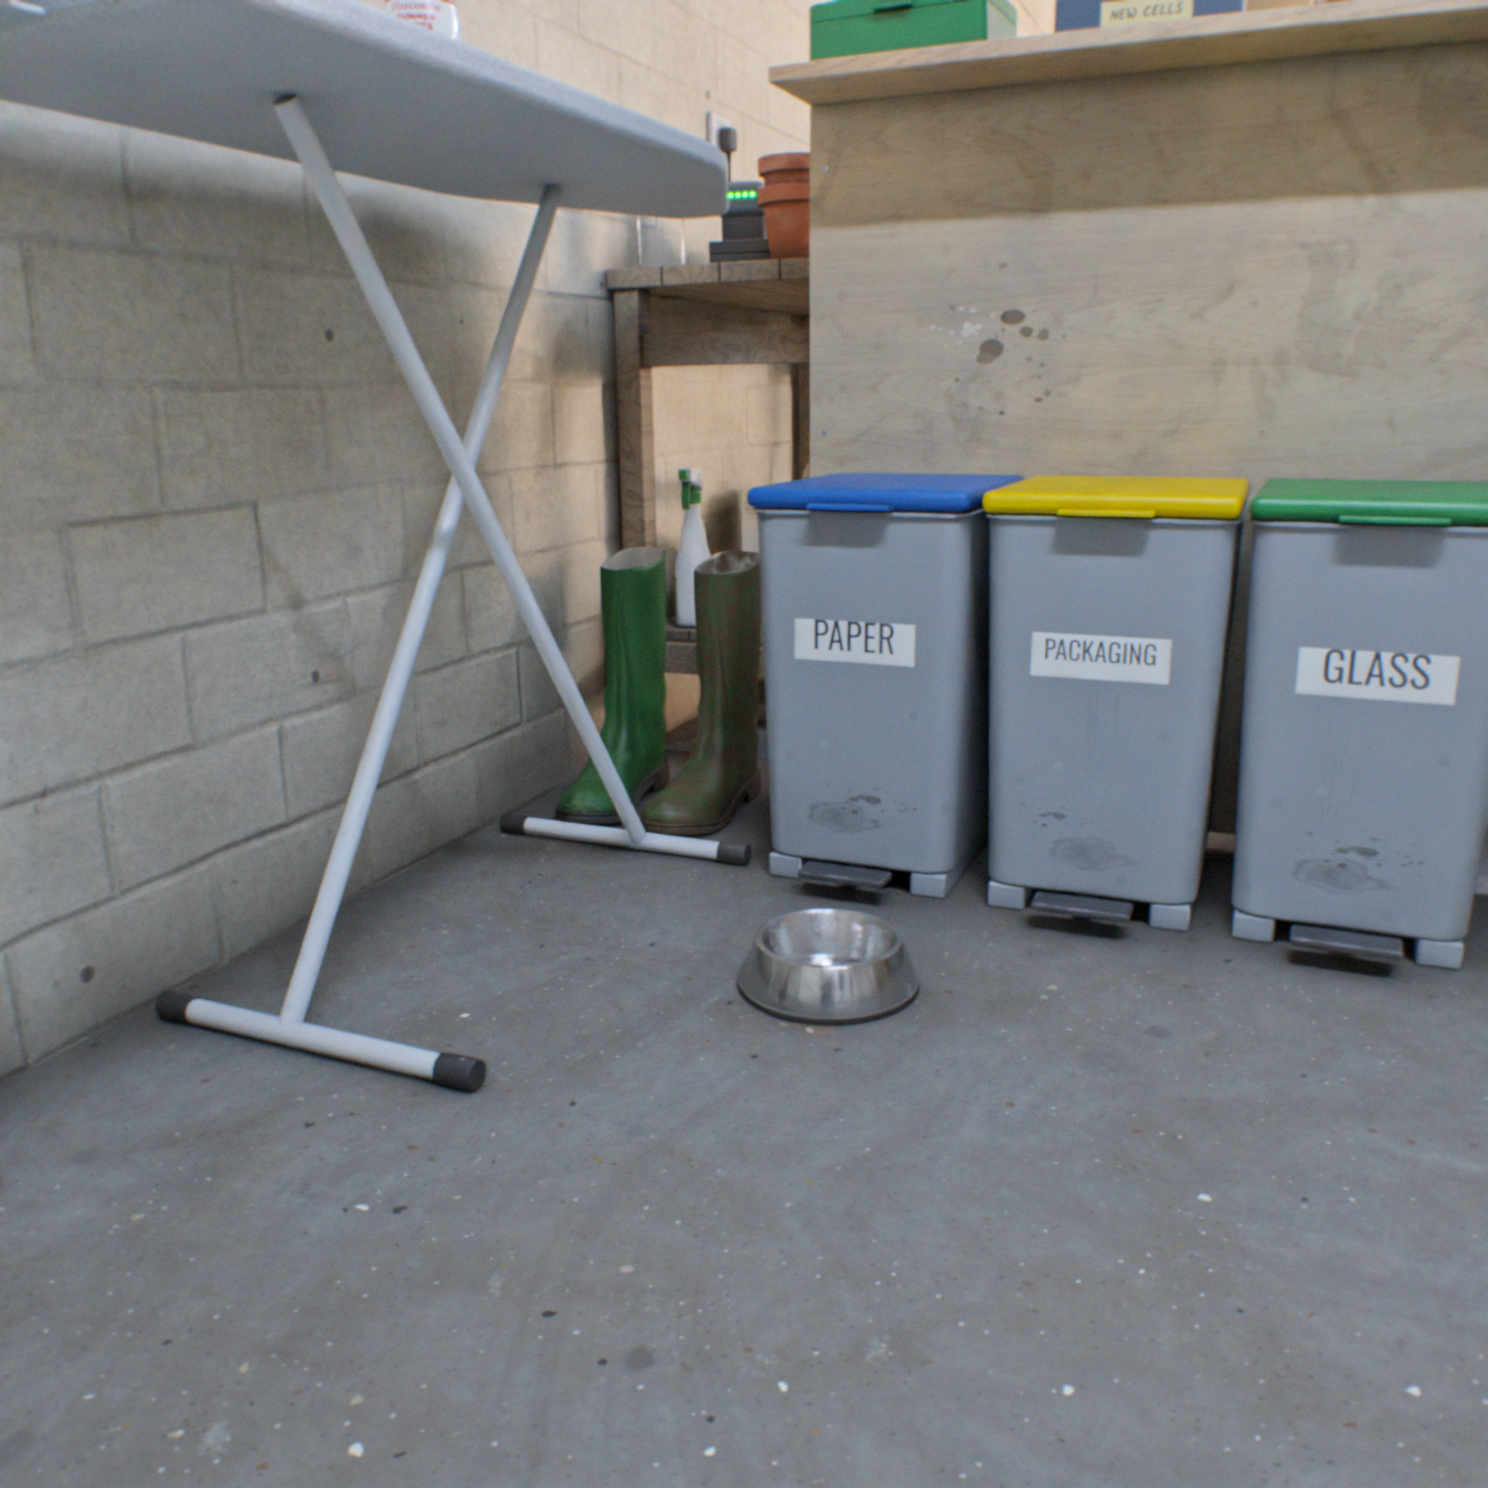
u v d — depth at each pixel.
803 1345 0.844
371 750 1.322
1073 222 1.637
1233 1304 0.873
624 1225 0.970
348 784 1.595
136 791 1.296
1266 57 1.493
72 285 1.175
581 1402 0.797
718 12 2.332
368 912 1.576
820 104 1.721
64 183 1.157
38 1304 0.888
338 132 1.209
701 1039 1.252
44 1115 1.129
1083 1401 0.791
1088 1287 0.894
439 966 1.422
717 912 1.561
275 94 1.054
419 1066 1.174
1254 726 1.392
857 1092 1.152
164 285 1.270
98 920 1.267
